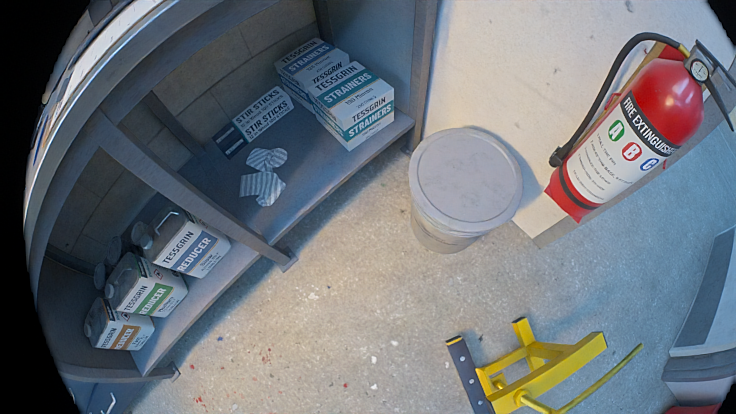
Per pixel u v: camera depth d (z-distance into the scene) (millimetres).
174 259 586
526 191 883
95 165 554
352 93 803
